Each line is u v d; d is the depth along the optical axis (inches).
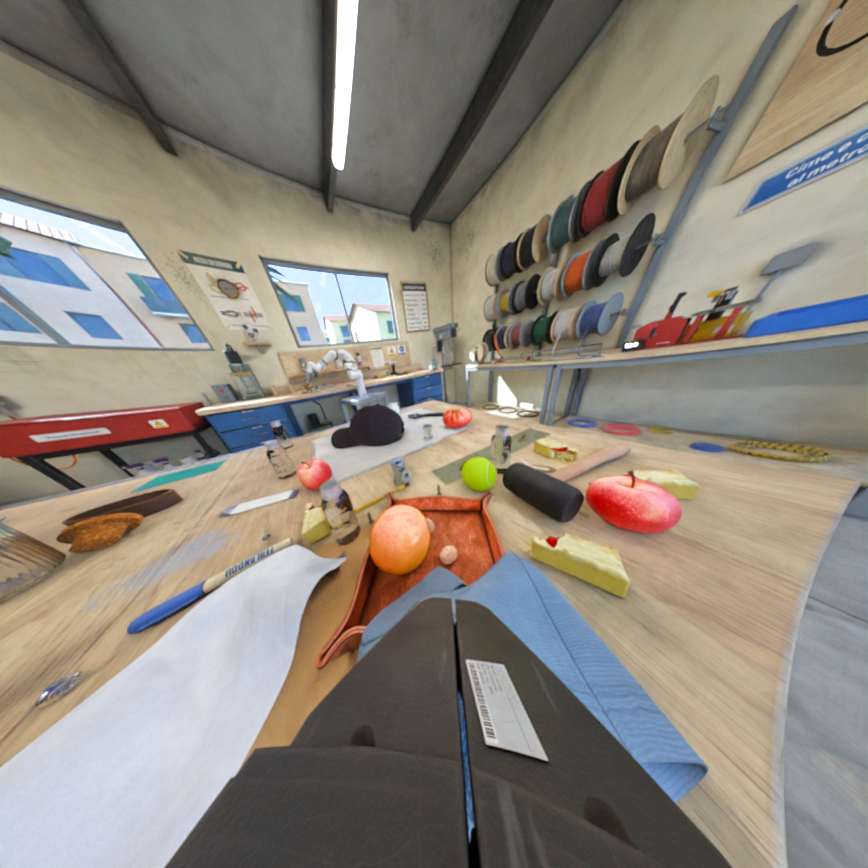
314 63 66.08
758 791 5.99
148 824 6.52
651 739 5.84
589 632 7.17
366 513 14.22
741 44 60.57
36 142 72.35
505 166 97.43
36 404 81.01
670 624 7.94
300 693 7.39
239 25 61.90
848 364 57.76
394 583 9.48
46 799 6.77
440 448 22.10
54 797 6.79
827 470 52.59
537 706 2.00
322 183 92.72
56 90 72.41
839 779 27.19
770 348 48.89
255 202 88.10
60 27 66.35
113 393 85.31
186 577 12.20
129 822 6.60
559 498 10.72
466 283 128.44
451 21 64.16
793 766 27.26
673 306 60.82
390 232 112.45
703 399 69.98
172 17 62.10
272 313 97.23
